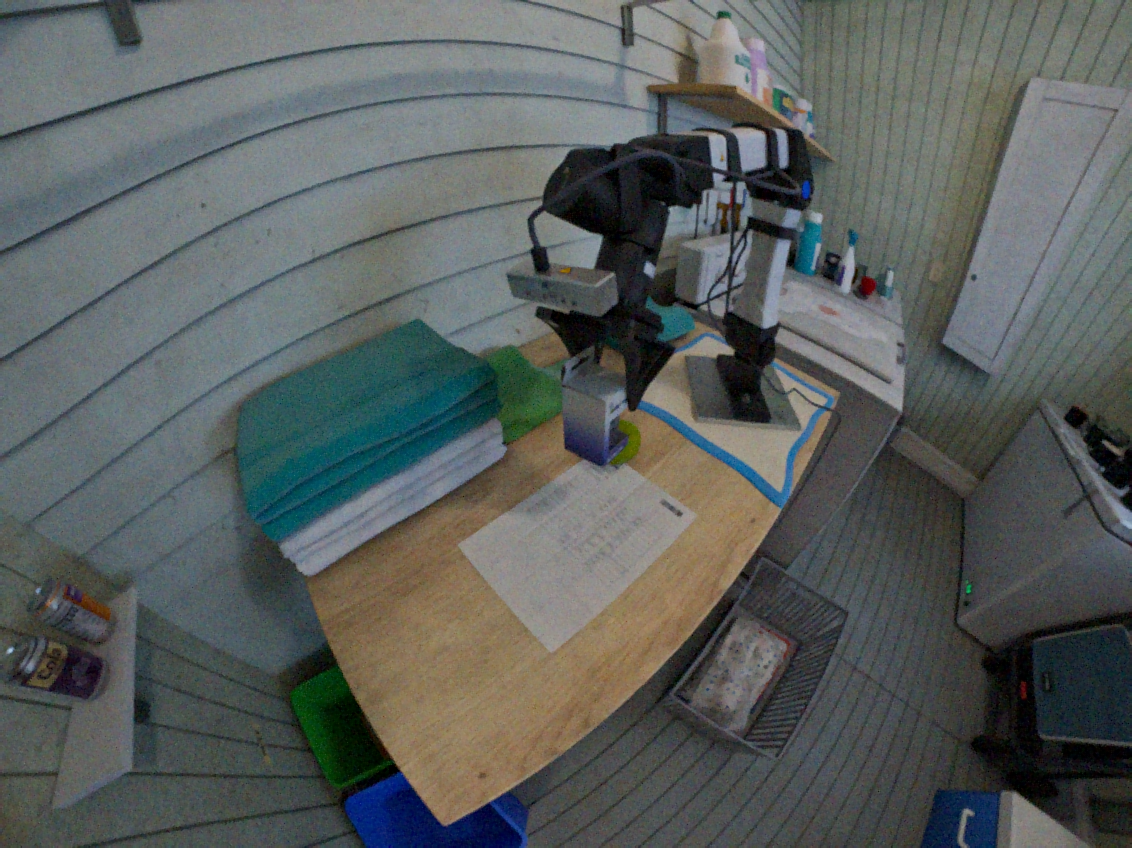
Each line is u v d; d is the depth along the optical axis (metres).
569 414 0.377
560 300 0.261
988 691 0.480
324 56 0.250
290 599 0.642
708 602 0.355
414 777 0.209
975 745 0.364
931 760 0.418
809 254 1.150
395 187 0.454
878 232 1.232
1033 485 0.605
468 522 0.456
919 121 0.709
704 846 0.470
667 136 0.271
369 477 0.378
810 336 0.764
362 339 0.550
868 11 0.538
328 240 0.426
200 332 0.339
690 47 0.601
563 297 0.258
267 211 0.338
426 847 0.447
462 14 0.315
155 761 0.159
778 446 0.529
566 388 0.361
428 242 0.546
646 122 0.687
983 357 0.898
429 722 0.260
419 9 0.274
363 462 0.367
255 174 0.292
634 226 0.283
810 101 1.087
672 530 0.433
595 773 0.728
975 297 0.842
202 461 0.403
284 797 0.324
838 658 0.871
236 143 0.247
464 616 0.358
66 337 0.165
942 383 1.237
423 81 0.367
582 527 0.445
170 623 0.389
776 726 0.642
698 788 0.638
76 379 0.189
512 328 0.766
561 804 0.645
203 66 0.150
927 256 1.051
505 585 0.387
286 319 0.438
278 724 0.516
